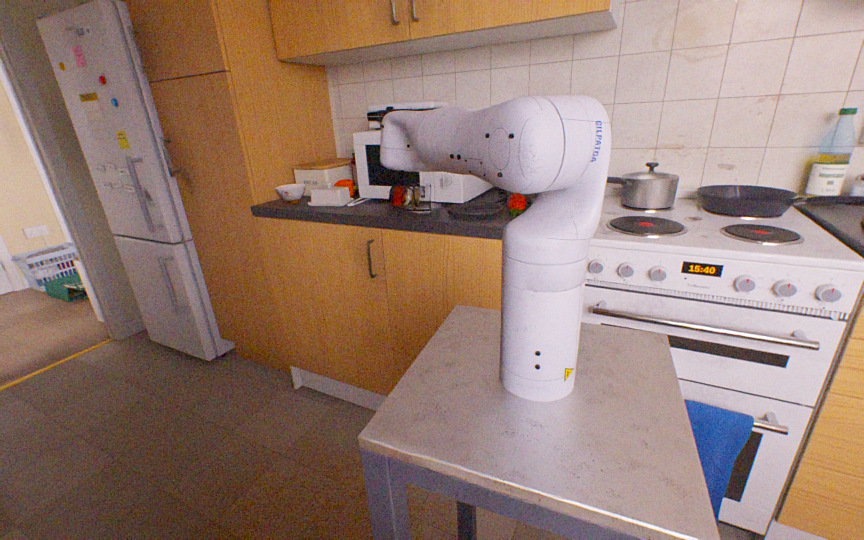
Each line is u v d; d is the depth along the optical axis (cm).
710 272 91.4
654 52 128.8
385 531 46.7
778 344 84.9
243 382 199.0
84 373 213.7
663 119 134.0
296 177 170.2
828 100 114.4
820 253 83.8
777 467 99.4
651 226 105.0
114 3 156.1
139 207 188.4
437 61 162.2
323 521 128.0
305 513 131.0
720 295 92.3
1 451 163.8
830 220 100.9
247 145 154.7
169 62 155.1
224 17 140.1
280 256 159.6
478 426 42.9
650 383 48.0
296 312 167.5
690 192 134.4
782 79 117.3
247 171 156.4
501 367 48.9
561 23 118.5
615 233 103.9
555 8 110.2
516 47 147.0
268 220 155.3
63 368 219.3
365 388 164.0
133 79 163.6
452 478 39.2
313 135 185.0
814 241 90.7
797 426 94.1
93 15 154.7
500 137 37.1
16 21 189.2
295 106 173.4
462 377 50.9
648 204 121.8
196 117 159.0
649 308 100.3
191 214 183.8
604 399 45.8
